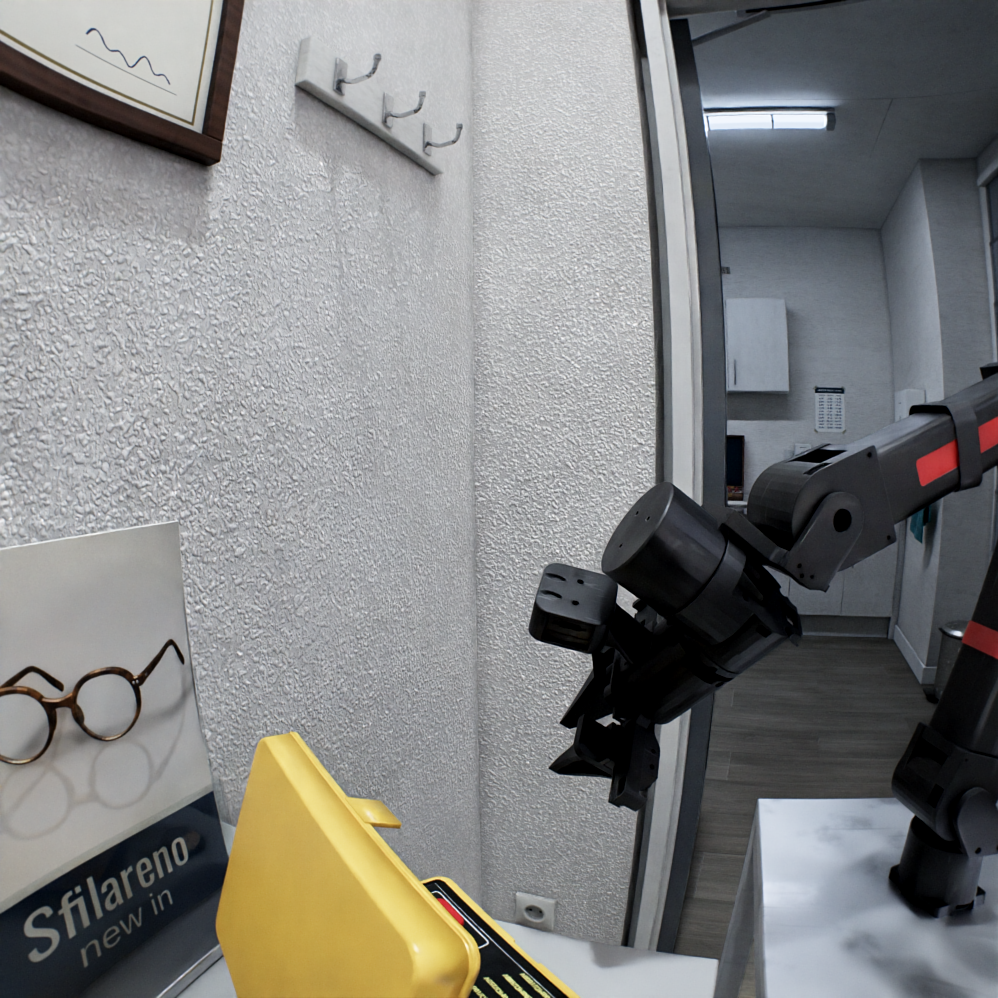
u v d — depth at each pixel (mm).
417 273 873
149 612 383
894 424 364
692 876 1542
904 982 312
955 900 356
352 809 247
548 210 979
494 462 1054
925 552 2866
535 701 1060
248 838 286
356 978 177
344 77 639
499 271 1022
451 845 1014
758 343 3783
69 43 343
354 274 735
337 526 726
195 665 524
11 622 282
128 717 360
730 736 2423
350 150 703
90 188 389
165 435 493
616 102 913
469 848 1085
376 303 782
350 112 675
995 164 2047
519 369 1023
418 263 874
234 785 559
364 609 779
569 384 993
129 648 366
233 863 294
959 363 2486
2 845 262
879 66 1782
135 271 446
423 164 855
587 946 382
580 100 936
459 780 1041
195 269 507
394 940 169
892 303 3487
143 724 371
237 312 563
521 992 272
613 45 900
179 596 406
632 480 967
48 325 375
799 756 2172
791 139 2532
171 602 399
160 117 421
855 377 3752
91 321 412
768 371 3775
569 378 992
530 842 1088
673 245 907
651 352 938
